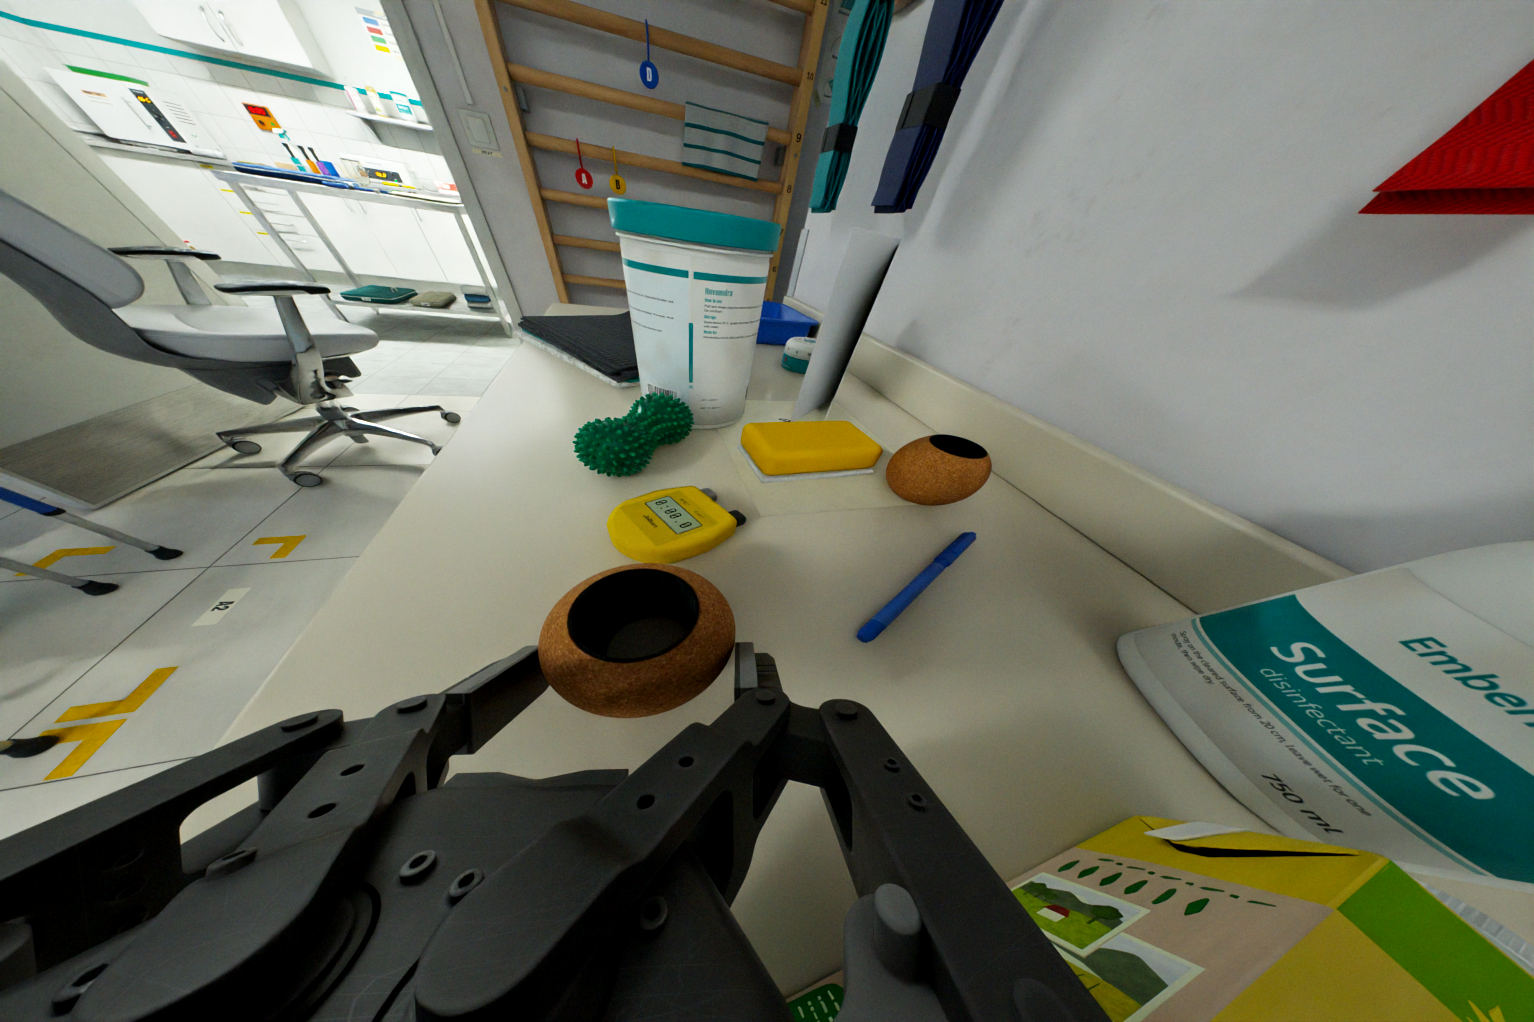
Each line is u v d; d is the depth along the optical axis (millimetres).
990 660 167
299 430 1265
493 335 2687
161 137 2466
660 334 244
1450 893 118
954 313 365
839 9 1011
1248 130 184
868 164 462
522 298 1467
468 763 113
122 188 1092
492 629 148
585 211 1275
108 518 991
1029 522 265
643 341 258
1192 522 205
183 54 2382
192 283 1051
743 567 193
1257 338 188
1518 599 89
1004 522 261
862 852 53
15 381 884
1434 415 148
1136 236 228
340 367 1173
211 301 1255
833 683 148
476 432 267
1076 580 219
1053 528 262
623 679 94
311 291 890
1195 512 204
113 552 913
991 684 157
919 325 411
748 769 62
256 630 807
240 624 813
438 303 2448
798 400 328
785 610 174
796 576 193
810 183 1331
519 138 1031
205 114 2592
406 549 174
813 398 362
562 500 218
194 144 2538
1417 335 150
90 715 653
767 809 69
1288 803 119
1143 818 119
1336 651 113
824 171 456
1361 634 109
